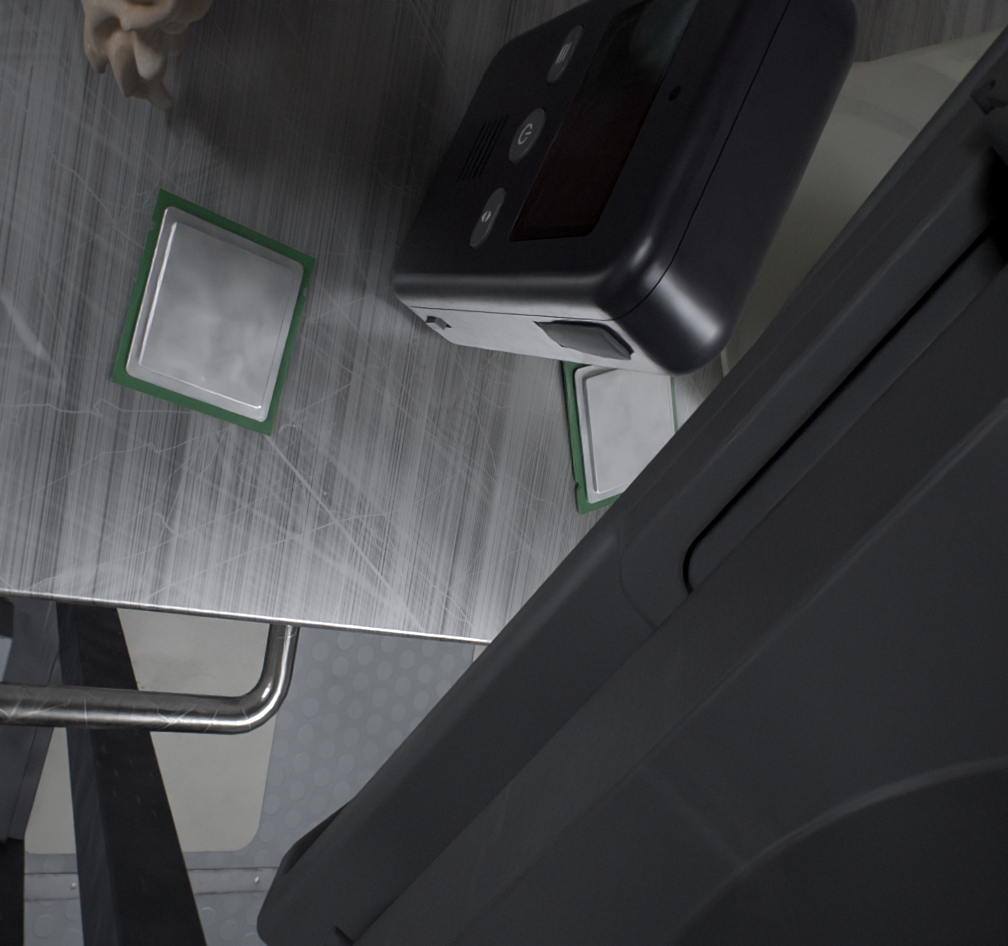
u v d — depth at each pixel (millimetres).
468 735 81
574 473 267
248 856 1236
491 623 262
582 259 151
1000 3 326
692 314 145
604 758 55
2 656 839
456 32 235
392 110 230
